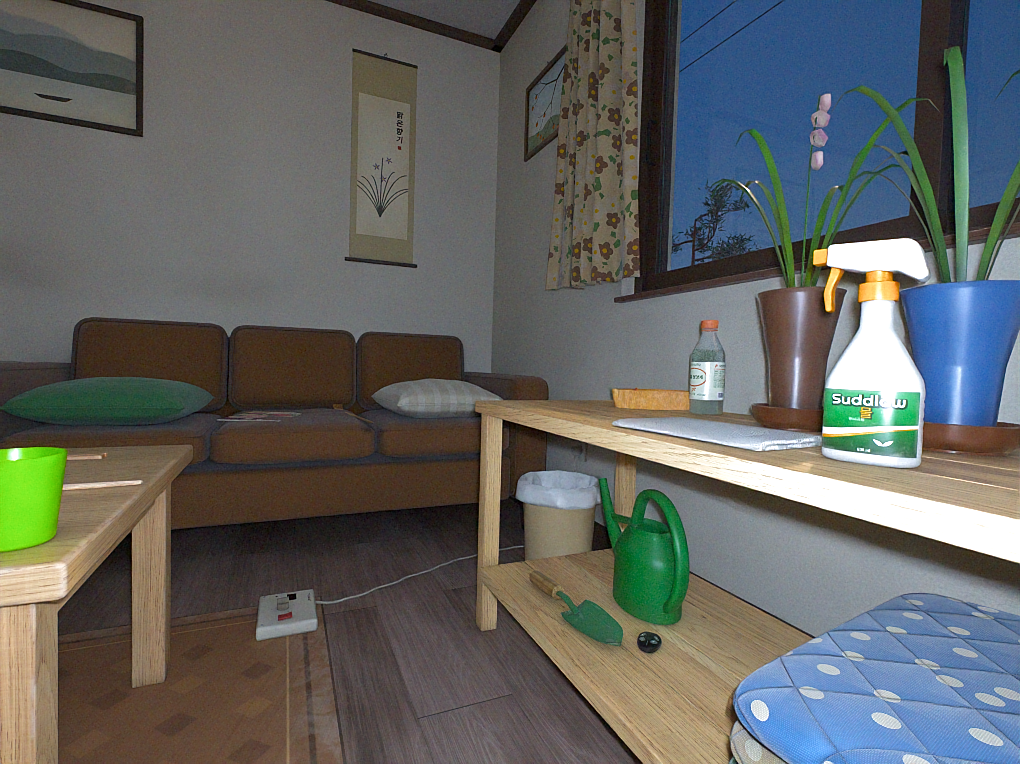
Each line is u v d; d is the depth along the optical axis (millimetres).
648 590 936
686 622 947
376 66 2331
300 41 2204
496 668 1049
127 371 1767
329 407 2050
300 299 2252
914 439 471
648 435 665
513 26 2370
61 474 486
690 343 1338
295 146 2215
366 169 2335
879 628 575
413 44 2399
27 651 454
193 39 2047
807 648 535
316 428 1572
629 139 1456
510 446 1865
